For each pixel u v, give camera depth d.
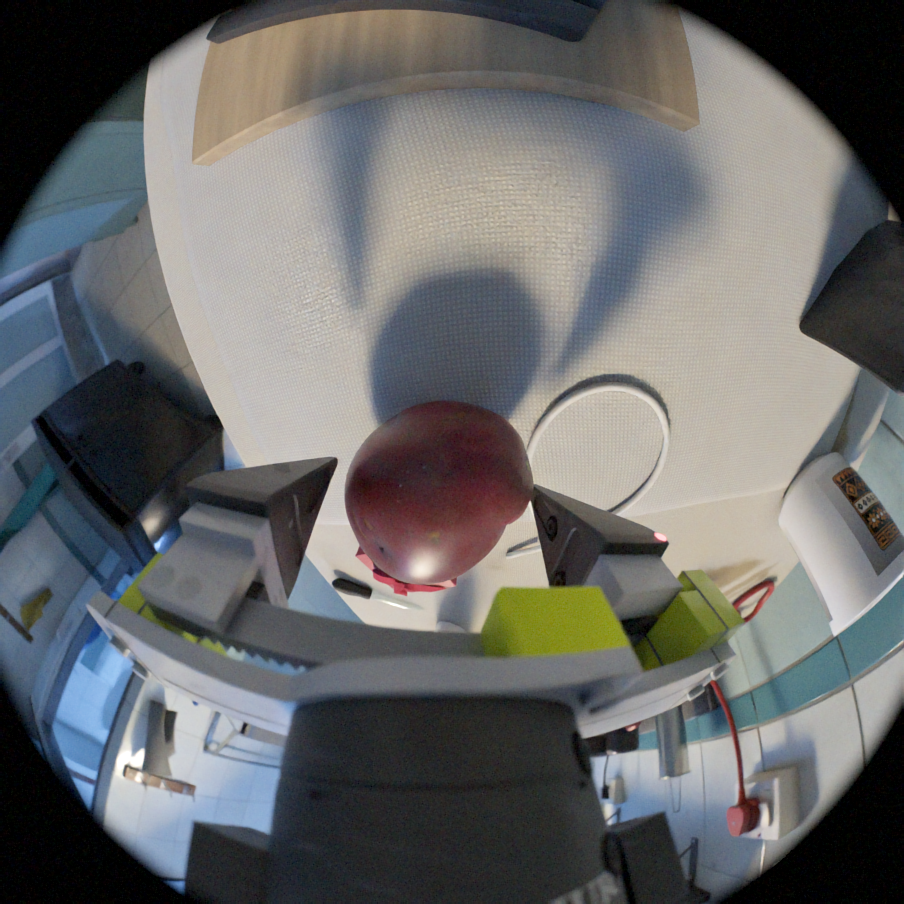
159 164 0.053
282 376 0.141
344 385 0.142
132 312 0.812
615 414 0.134
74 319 0.693
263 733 0.794
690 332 0.102
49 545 0.614
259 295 0.114
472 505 0.097
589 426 0.140
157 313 0.833
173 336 0.911
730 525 0.170
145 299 0.780
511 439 0.105
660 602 0.062
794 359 0.090
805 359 0.087
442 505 0.096
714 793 0.173
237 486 0.061
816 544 0.100
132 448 0.723
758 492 0.147
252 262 0.103
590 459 0.151
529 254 0.097
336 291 0.113
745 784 0.112
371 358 0.132
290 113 0.051
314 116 0.059
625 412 0.132
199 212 0.081
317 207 0.089
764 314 0.084
